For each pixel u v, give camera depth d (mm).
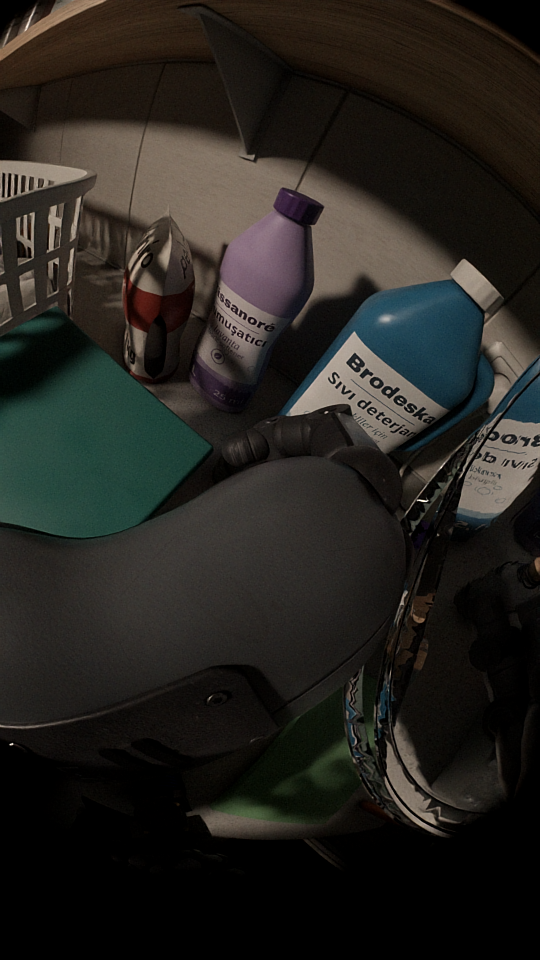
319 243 257
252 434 110
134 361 293
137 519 110
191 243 330
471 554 84
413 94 75
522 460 75
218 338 260
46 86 148
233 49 74
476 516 95
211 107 177
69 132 238
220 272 219
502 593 53
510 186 107
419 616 92
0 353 122
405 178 164
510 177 93
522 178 79
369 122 138
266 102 152
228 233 297
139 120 208
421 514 138
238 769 112
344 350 193
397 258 225
